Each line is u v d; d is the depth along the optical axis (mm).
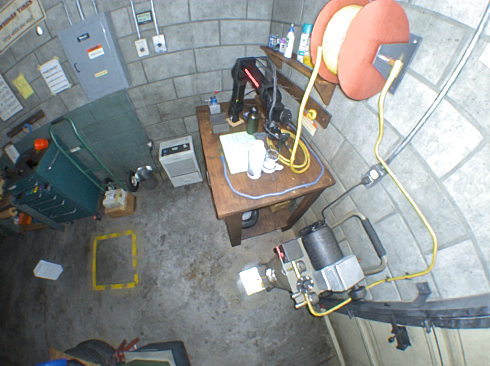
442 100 233
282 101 1167
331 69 382
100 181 1570
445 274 257
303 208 1061
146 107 1204
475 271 157
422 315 250
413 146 371
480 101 129
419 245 378
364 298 656
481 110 134
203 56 1021
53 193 907
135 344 837
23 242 1103
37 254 1083
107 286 1101
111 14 539
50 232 1292
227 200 719
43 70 538
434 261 298
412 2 166
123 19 602
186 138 1509
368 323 581
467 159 203
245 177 793
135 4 559
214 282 1247
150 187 1718
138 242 1400
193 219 1581
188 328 997
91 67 678
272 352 896
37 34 341
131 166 1668
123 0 503
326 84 558
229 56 1076
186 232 1500
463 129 197
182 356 769
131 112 1181
